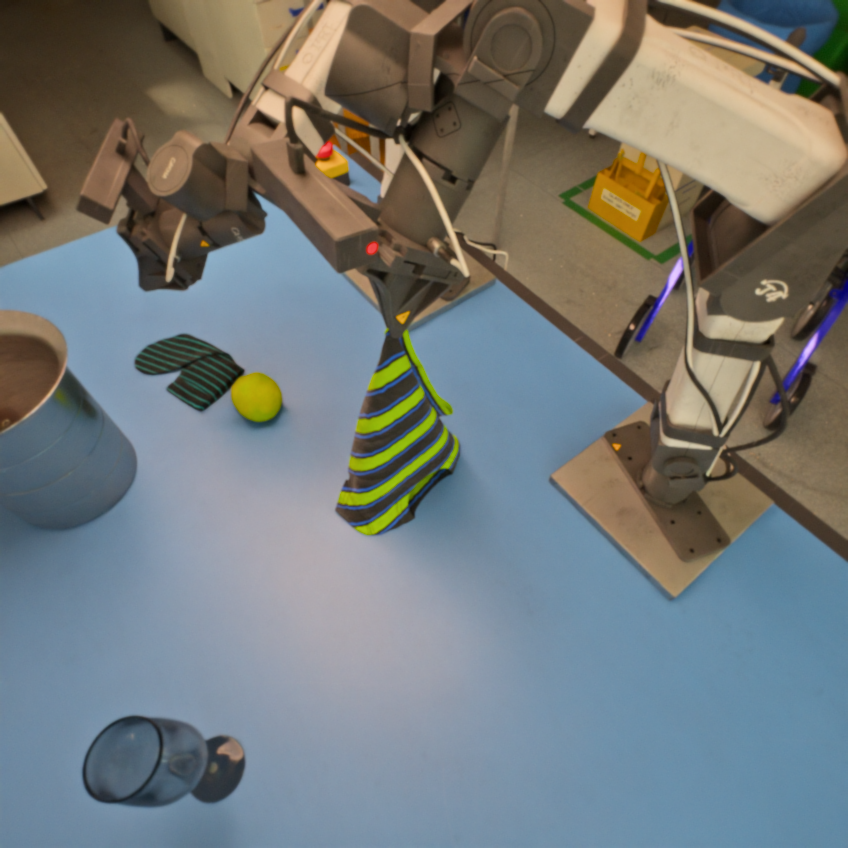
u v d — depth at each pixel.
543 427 0.807
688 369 0.499
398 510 0.709
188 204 0.553
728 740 0.587
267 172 0.371
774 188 0.357
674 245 2.289
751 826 0.547
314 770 0.565
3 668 0.615
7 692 0.602
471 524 0.719
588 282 2.157
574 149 2.689
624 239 2.307
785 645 0.642
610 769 0.570
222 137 2.695
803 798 0.560
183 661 0.621
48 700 0.598
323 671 0.617
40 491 0.631
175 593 0.663
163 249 0.625
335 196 0.349
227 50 2.615
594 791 0.559
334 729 0.585
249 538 0.703
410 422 0.613
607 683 0.615
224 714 0.592
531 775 0.566
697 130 0.344
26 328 0.623
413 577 0.678
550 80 0.328
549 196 2.471
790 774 0.571
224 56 2.678
